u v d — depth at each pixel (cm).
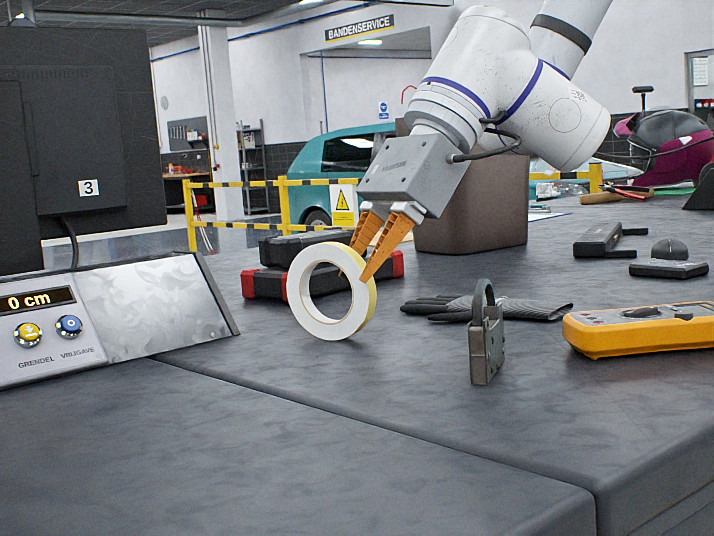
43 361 95.5
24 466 68.2
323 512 55.4
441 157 99.8
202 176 1910.7
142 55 140.5
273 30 1633.9
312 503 56.9
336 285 137.2
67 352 97.5
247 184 863.3
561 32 118.7
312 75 1845.1
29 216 124.6
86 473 65.6
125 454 69.2
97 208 134.7
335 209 762.7
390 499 56.6
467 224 170.1
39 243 125.8
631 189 268.2
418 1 1202.4
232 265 182.5
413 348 97.4
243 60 1724.0
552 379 81.2
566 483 57.2
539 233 198.5
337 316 119.1
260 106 1703.7
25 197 124.1
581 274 138.4
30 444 73.6
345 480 60.4
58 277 102.6
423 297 121.7
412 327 108.4
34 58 129.6
